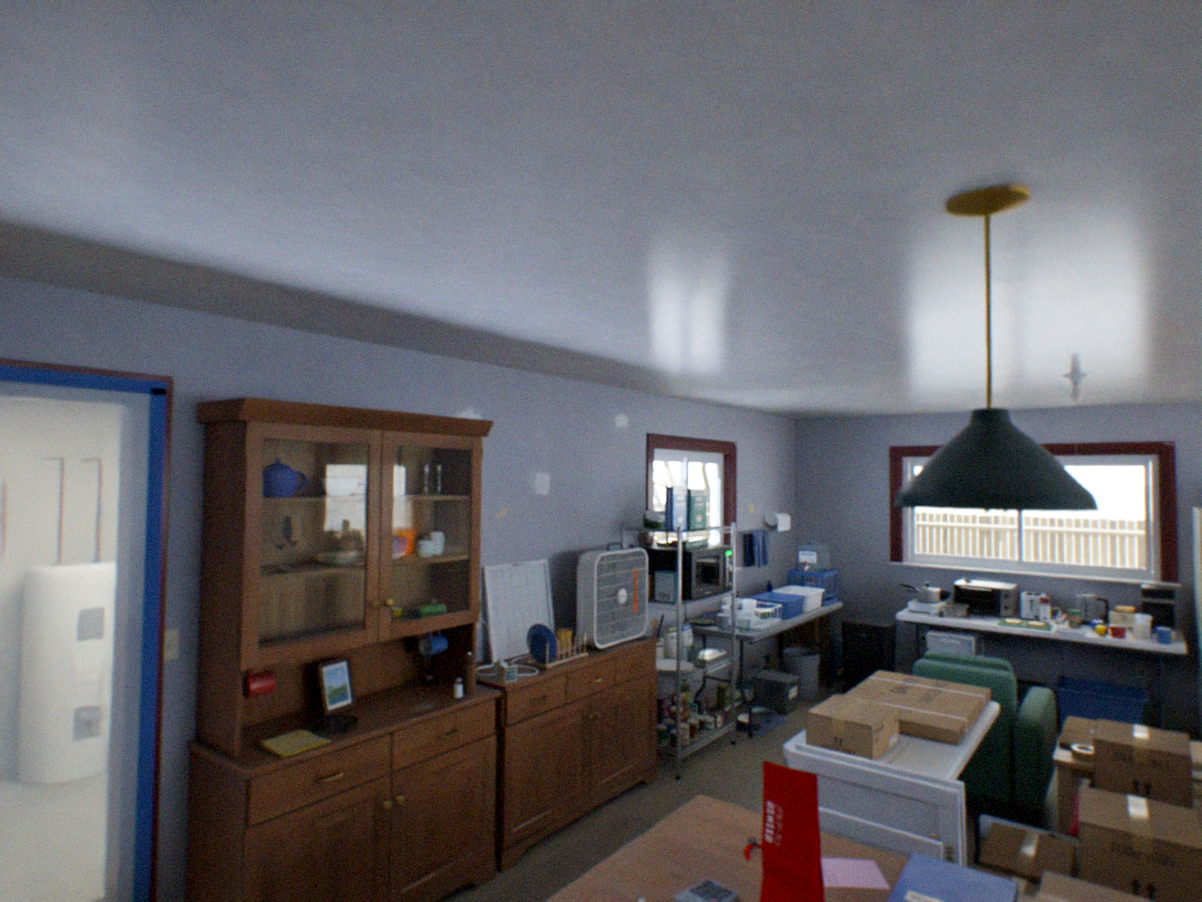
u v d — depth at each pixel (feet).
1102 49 3.298
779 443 22.678
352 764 8.830
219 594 8.460
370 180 4.841
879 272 6.864
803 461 23.487
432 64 3.471
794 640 21.383
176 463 8.585
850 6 3.016
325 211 5.418
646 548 15.501
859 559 22.288
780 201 5.136
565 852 11.442
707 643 18.796
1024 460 4.596
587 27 3.174
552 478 14.004
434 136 4.205
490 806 10.655
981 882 6.029
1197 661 16.641
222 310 8.725
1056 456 19.416
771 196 5.047
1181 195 4.960
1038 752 12.022
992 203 4.941
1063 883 5.689
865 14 3.067
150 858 8.241
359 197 5.139
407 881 9.470
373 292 7.798
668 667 14.982
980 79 3.554
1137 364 12.033
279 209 5.386
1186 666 17.485
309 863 8.365
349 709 9.854
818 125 4.030
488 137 4.211
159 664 8.347
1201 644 15.294
